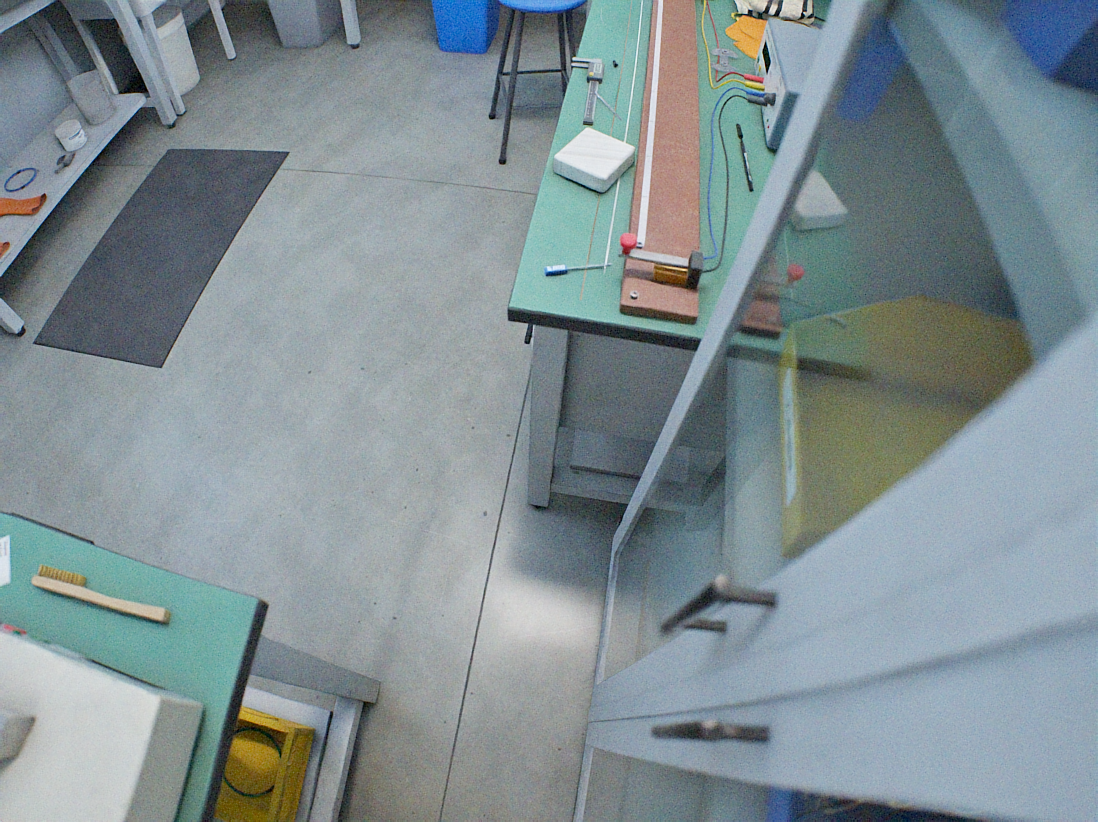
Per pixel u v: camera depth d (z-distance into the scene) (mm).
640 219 835
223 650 535
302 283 1789
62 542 570
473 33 2416
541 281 790
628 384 1023
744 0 1277
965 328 513
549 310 766
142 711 411
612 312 770
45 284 1760
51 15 1881
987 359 543
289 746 896
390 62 2466
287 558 1366
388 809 1101
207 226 1900
